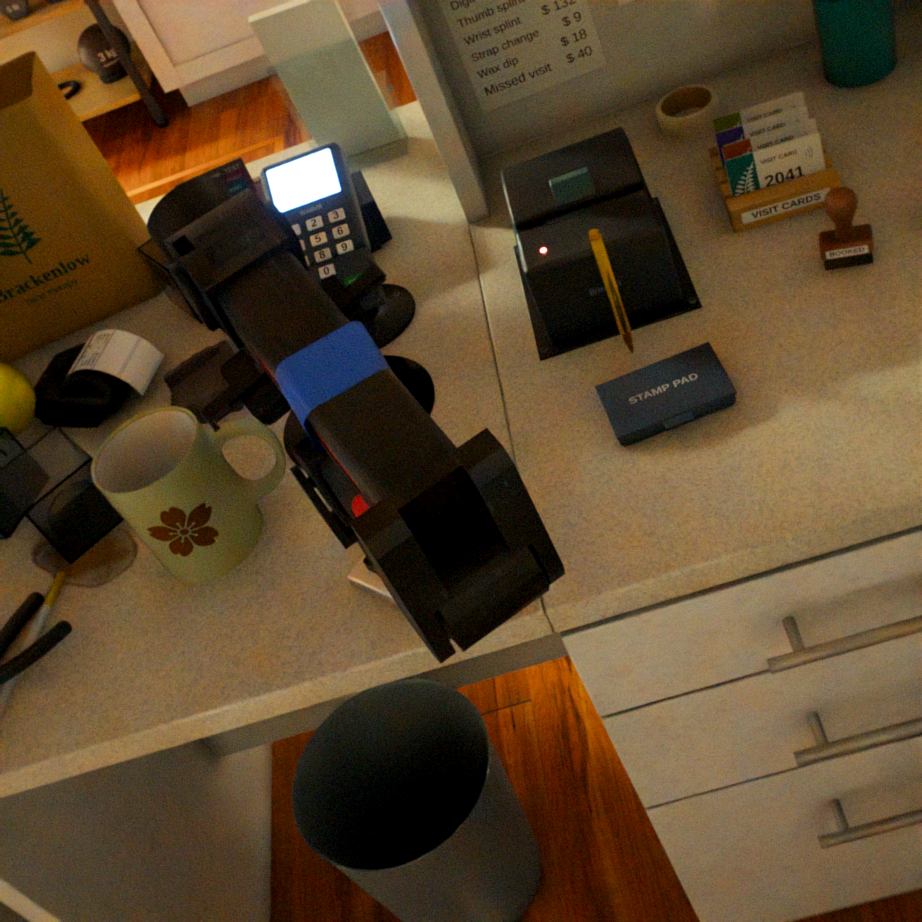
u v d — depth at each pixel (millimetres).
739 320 1045
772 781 1114
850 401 944
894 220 1066
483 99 1304
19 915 1223
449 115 1183
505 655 1569
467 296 1193
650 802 1116
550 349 1095
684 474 950
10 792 991
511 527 633
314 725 1631
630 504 947
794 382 976
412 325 1191
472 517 652
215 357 1223
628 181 1061
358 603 971
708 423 977
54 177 1262
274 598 1005
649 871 1526
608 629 926
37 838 1198
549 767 1670
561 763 1668
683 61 1300
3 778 976
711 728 1040
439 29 1246
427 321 1187
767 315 1038
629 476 967
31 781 984
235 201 731
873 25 1164
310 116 1394
